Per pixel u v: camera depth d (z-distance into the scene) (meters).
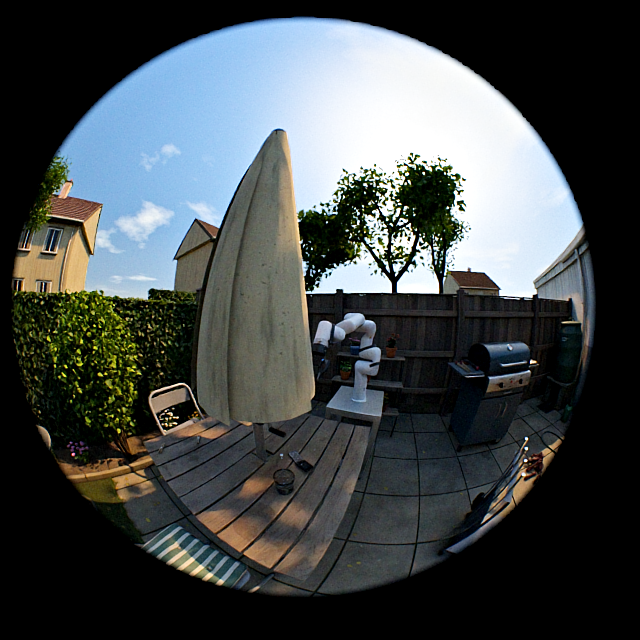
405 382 1.774
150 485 0.333
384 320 1.963
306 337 0.507
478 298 1.350
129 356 0.720
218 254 0.422
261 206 0.433
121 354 0.664
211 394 0.342
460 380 1.398
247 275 0.397
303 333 0.450
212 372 0.350
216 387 0.340
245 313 0.382
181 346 1.480
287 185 0.491
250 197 0.423
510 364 0.564
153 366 1.150
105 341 0.498
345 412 0.933
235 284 0.392
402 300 1.865
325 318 2.327
